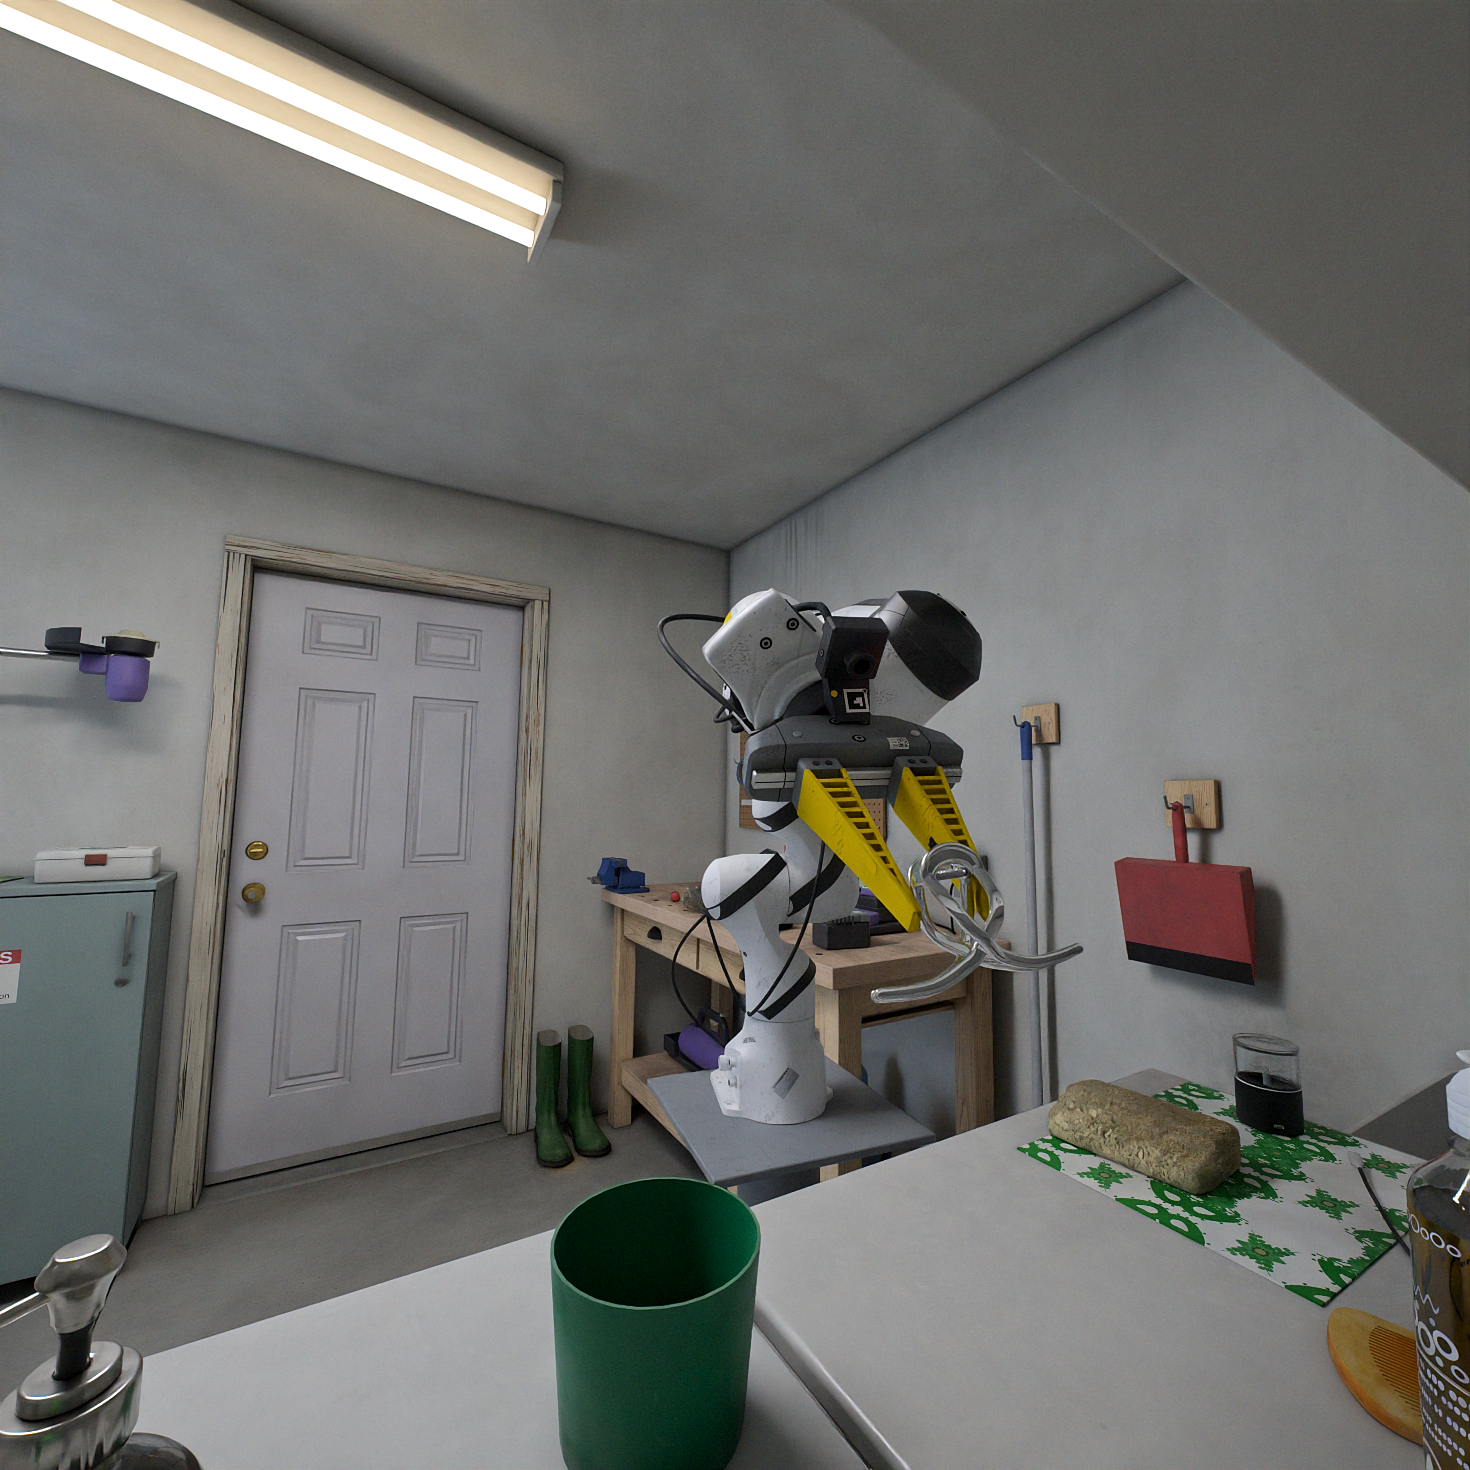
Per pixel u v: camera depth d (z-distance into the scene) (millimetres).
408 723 2621
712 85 1141
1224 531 1453
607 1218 441
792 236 1445
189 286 1612
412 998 2561
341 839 2481
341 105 1146
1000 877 1879
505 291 1615
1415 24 71
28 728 2002
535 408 2102
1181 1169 627
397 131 1176
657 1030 2933
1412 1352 442
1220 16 70
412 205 1381
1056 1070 1705
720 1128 1004
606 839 2878
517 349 1825
